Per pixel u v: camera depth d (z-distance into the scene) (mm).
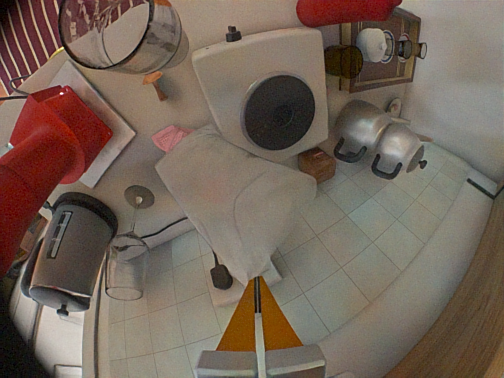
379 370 145
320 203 460
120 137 211
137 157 254
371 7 158
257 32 264
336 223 404
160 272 311
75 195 177
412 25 425
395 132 371
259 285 108
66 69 100
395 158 372
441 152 551
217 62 212
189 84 252
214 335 211
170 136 266
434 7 346
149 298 251
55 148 89
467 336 89
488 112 354
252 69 246
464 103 426
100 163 201
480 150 423
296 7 263
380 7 156
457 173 454
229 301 251
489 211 322
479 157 433
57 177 91
